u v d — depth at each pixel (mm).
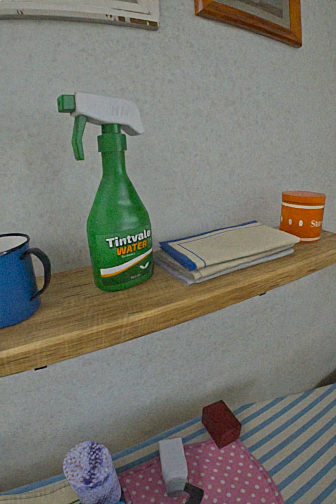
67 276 359
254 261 365
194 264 316
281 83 465
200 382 611
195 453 456
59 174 340
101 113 253
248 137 466
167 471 388
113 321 255
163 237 445
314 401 544
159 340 508
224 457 444
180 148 411
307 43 466
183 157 418
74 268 389
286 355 776
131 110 275
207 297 299
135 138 373
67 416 461
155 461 443
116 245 291
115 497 355
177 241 399
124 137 276
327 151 588
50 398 432
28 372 399
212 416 487
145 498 376
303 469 400
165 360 532
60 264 377
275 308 662
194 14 349
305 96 504
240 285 320
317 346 875
